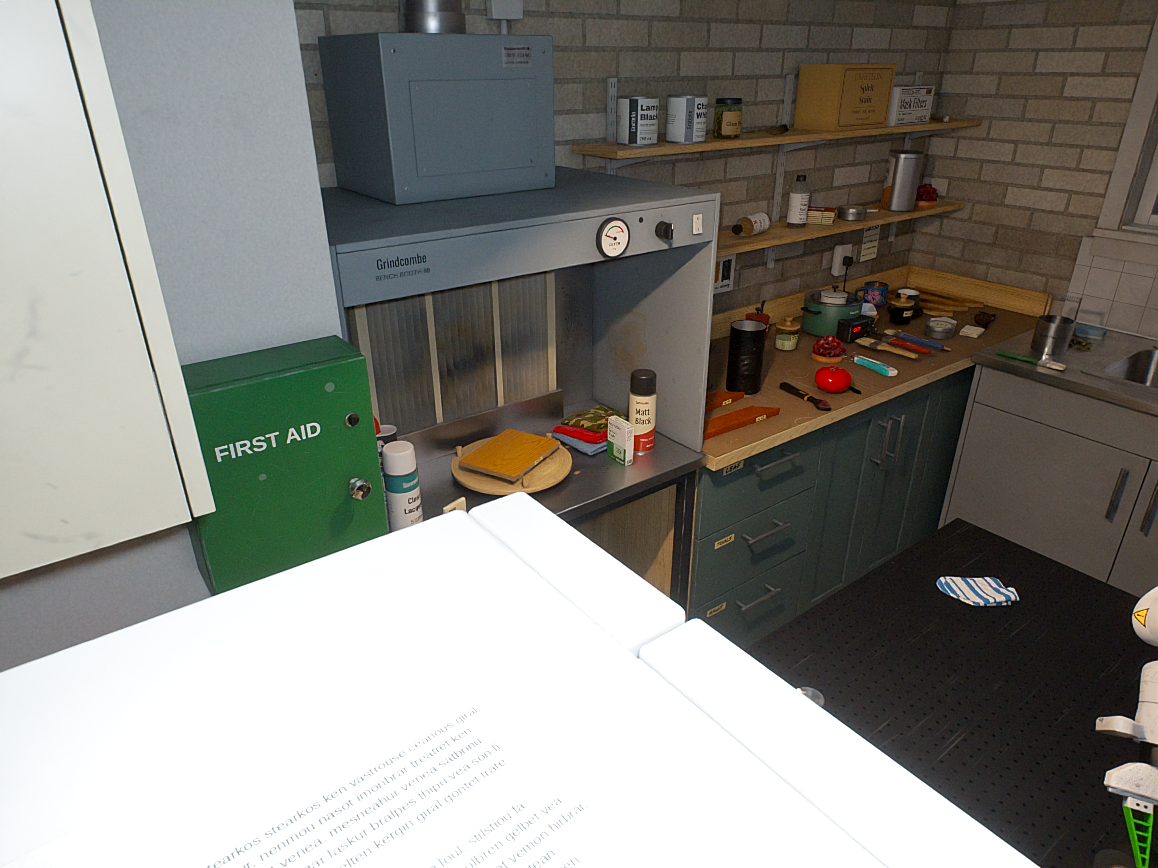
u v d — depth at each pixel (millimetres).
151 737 223
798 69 2495
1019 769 1297
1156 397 2189
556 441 1849
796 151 2625
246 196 1063
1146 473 2256
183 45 960
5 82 478
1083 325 2683
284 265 1126
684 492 1952
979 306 3019
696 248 1728
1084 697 1442
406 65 1422
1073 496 2429
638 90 2150
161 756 217
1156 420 2190
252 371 1066
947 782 1274
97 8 898
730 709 235
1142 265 2604
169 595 1196
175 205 1015
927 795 207
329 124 1666
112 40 916
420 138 1483
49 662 251
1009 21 2737
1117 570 2382
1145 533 2291
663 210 1564
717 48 2265
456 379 1886
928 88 2662
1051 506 2492
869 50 2668
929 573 1790
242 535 1104
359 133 1553
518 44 1539
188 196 1021
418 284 1296
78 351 553
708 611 2188
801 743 223
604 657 253
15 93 483
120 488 602
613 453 1872
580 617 271
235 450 1055
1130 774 1008
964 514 2747
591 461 1872
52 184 510
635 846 192
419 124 1473
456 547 310
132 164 971
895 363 2467
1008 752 1328
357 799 204
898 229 3156
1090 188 2674
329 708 233
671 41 2159
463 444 1924
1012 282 2965
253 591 285
